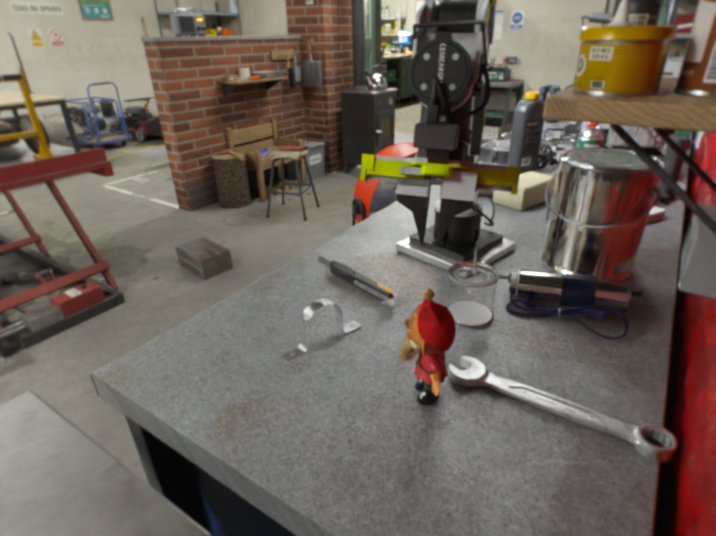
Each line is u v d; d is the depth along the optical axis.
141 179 4.632
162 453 0.671
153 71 3.326
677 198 1.232
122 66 6.494
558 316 0.729
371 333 0.694
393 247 0.973
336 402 0.564
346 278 0.825
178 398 0.572
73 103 5.583
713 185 0.600
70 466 0.483
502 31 5.326
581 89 0.466
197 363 0.634
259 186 3.905
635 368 0.615
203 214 3.710
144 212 3.766
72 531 0.419
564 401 0.545
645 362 0.626
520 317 0.728
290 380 0.600
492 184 0.523
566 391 0.577
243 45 3.813
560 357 0.637
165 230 3.413
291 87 4.398
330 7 4.149
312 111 4.593
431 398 0.554
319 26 4.163
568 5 4.875
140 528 0.421
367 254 0.943
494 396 0.571
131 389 0.588
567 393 0.574
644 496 0.446
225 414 0.547
